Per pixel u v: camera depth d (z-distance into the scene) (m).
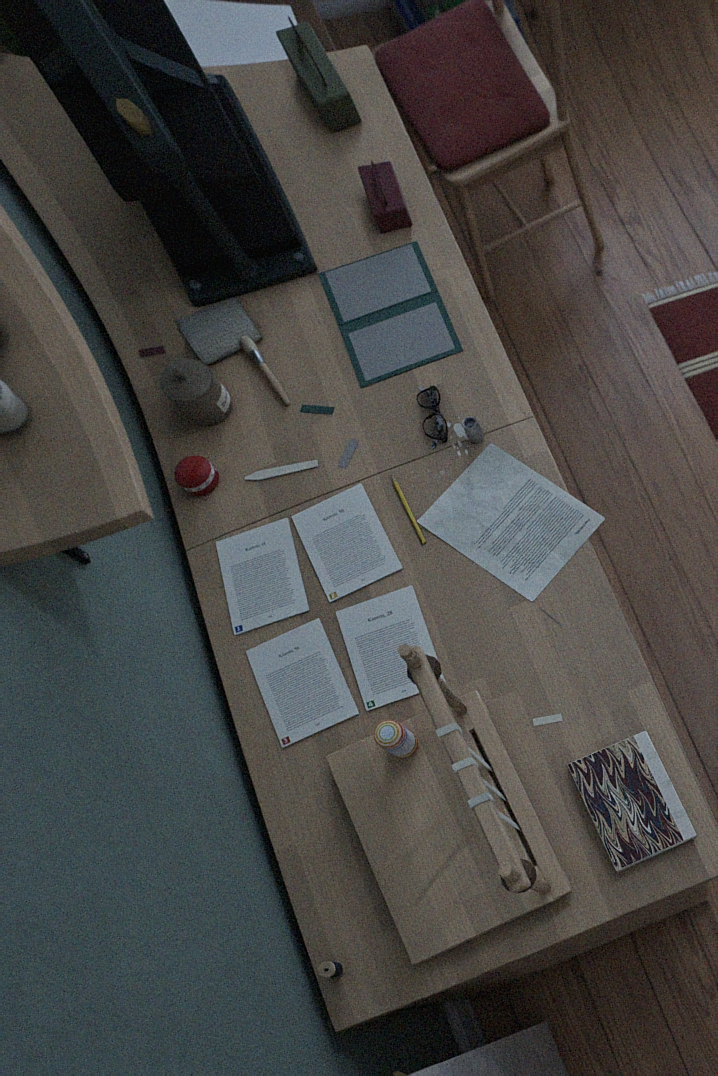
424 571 1.551
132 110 1.447
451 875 1.391
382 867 1.393
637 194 2.820
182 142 1.564
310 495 1.585
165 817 1.180
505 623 1.530
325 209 1.734
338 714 1.487
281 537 1.561
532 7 2.964
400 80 2.290
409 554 1.559
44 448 1.046
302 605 1.531
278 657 1.509
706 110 2.901
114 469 1.041
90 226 1.705
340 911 1.417
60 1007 0.836
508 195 2.816
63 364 1.071
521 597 1.541
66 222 1.703
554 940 1.409
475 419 1.569
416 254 1.709
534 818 1.413
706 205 2.810
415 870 1.393
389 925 1.412
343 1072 1.399
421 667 1.214
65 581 1.165
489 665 1.513
